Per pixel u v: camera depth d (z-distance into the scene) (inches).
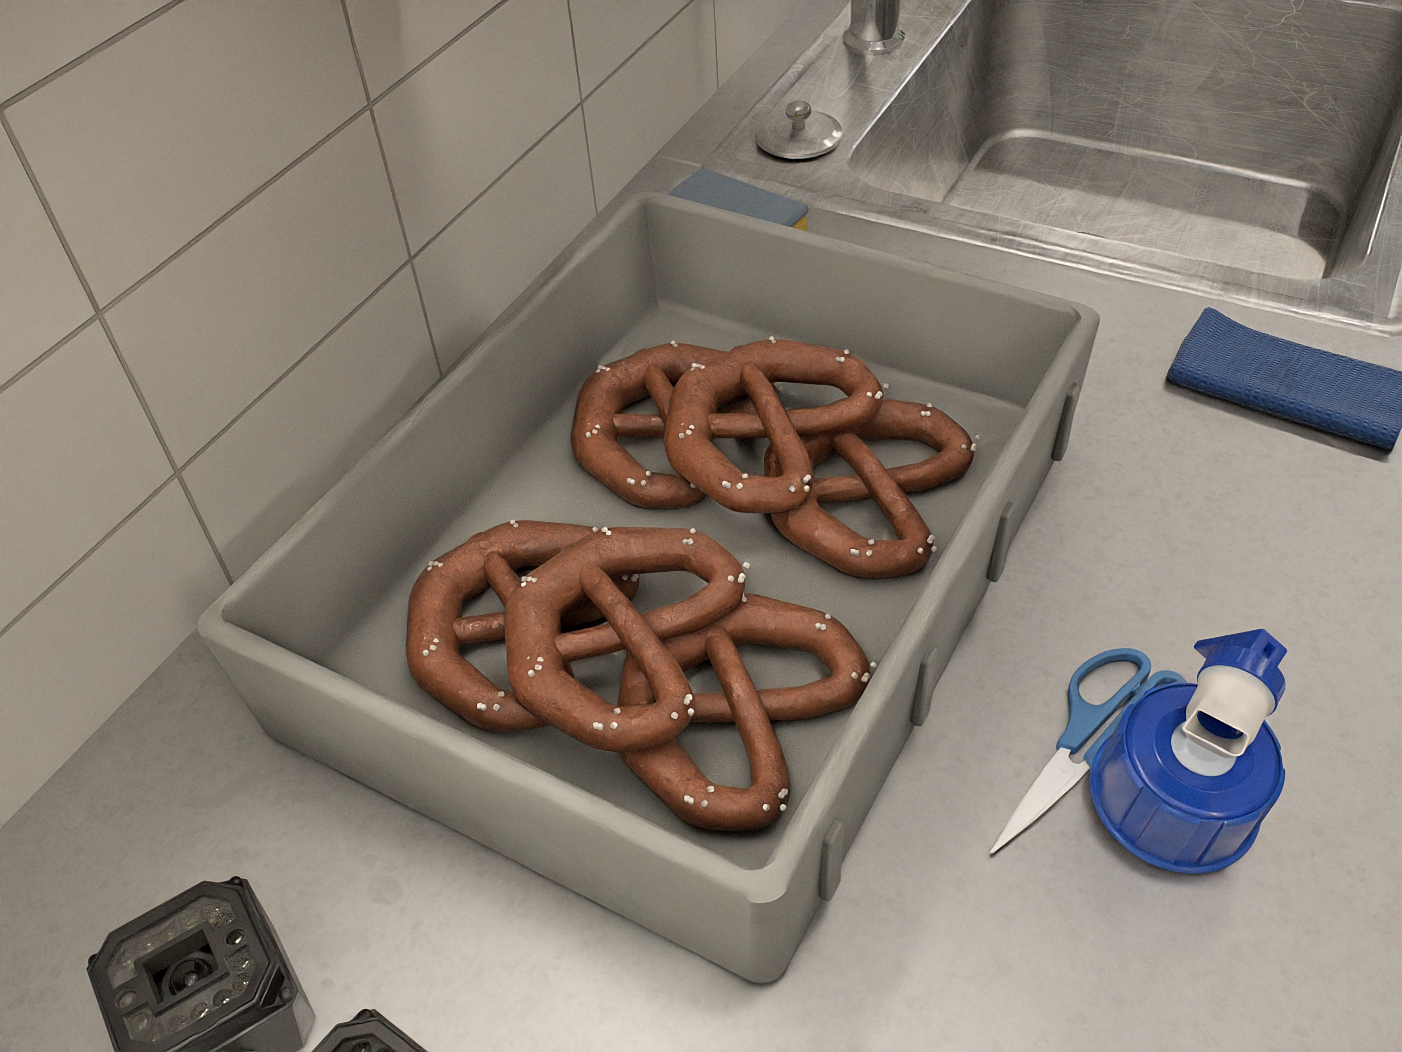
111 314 23.29
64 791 25.08
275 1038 20.71
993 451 29.41
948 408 30.50
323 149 26.86
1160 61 48.15
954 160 48.90
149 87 22.57
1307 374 30.62
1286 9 45.14
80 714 25.53
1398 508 28.16
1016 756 24.40
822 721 24.62
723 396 29.12
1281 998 21.02
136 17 21.93
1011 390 30.01
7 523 22.65
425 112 29.45
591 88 35.49
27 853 24.18
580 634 24.32
